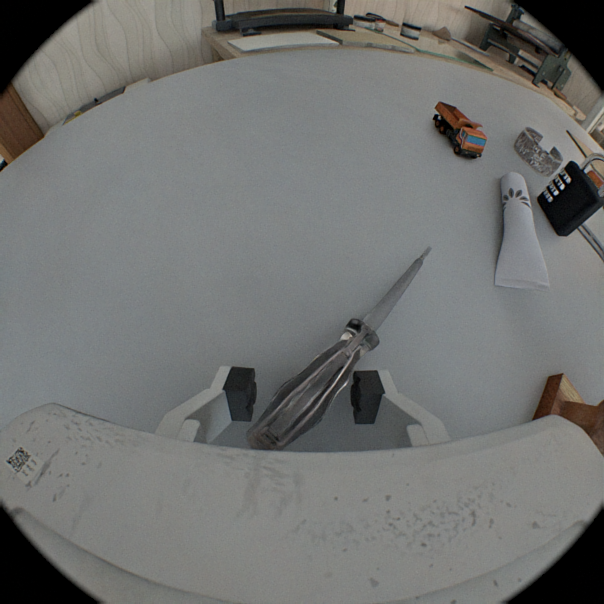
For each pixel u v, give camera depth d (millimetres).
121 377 111
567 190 141
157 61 588
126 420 103
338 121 201
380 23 548
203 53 641
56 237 145
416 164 181
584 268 154
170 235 145
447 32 640
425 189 169
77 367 110
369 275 138
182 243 143
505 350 123
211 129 192
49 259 137
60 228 149
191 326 124
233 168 169
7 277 130
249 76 248
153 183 164
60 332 117
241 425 107
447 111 185
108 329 120
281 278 135
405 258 144
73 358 112
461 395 113
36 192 170
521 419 106
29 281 129
